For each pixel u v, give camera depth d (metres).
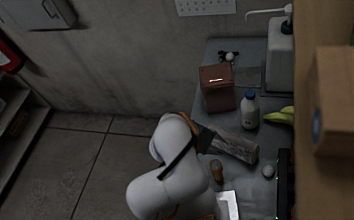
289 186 0.844
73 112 2.613
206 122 1.130
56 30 1.664
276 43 0.935
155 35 1.514
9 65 1.855
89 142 2.352
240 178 0.959
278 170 0.885
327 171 0.311
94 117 2.512
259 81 1.186
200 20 1.358
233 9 1.257
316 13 0.469
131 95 2.117
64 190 2.128
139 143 2.227
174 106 2.114
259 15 1.258
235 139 0.934
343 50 0.327
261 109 1.106
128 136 2.295
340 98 0.291
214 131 0.836
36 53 1.919
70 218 1.980
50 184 2.190
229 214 0.882
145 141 2.225
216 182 0.954
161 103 2.119
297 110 0.367
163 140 0.492
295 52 0.429
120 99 2.208
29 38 1.791
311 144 0.335
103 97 2.243
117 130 2.360
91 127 2.448
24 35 1.776
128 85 2.006
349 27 0.433
